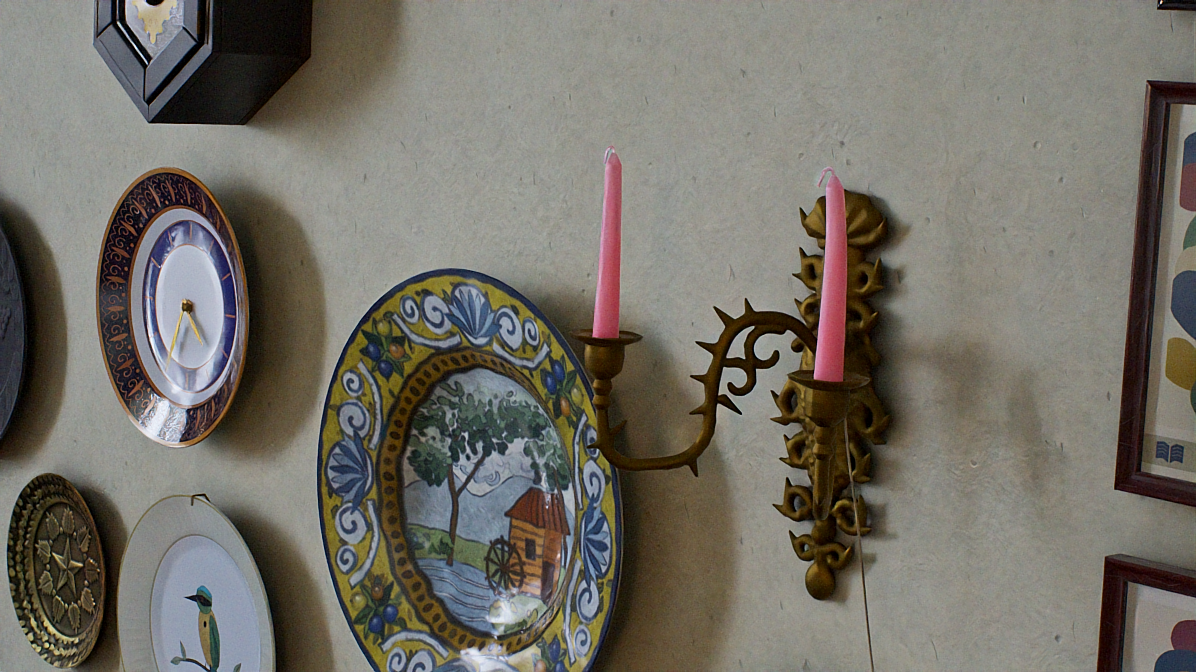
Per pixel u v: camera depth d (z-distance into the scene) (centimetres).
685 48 144.8
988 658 128.8
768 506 141.3
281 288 180.7
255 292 183.6
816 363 120.8
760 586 142.1
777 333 135.2
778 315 134.9
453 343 159.1
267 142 181.2
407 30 166.7
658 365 148.2
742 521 143.0
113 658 203.9
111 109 199.4
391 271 169.6
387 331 163.5
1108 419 121.8
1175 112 116.1
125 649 196.3
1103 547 122.5
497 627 159.9
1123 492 121.3
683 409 146.6
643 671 150.7
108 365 193.8
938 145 129.7
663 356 147.8
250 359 184.6
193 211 184.8
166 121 177.7
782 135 138.8
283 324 180.7
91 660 206.9
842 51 134.8
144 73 176.3
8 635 219.0
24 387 214.1
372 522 167.5
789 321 135.0
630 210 149.5
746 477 142.6
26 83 210.9
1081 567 123.6
